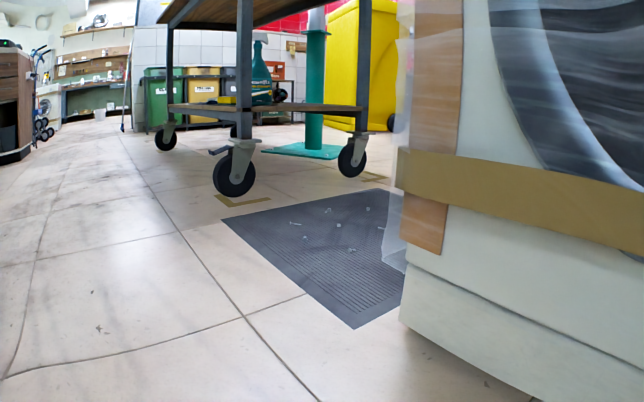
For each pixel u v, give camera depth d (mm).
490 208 269
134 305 496
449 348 391
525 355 301
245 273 627
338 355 423
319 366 403
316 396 354
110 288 533
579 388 233
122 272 592
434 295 402
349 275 622
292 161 1687
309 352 428
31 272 522
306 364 406
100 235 748
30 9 4818
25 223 765
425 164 319
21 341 328
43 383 274
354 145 1322
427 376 380
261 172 1440
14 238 655
